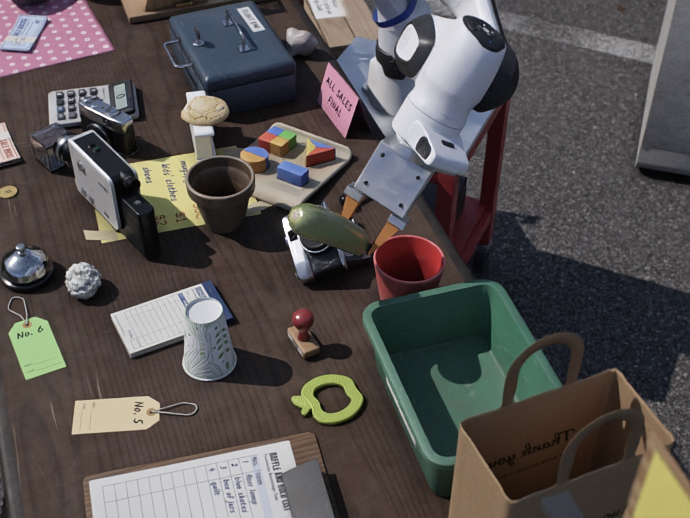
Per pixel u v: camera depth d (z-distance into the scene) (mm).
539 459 1346
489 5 1614
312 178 1904
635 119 3309
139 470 1469
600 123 3294
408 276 1716
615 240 2911
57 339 1647
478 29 1419
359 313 1687
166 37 2267
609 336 2657
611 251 2880
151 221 1723
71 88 2131
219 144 2000
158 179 1926
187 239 1811
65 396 1566
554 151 3194
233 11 2170
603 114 3328
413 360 1610
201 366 1571
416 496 1443
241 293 1719
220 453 1489
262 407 1552
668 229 2944
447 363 1606
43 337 1649
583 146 3211
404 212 1525
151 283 1735
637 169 3132
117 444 1504
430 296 1569
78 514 1422
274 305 1700
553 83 3449
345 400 1561
